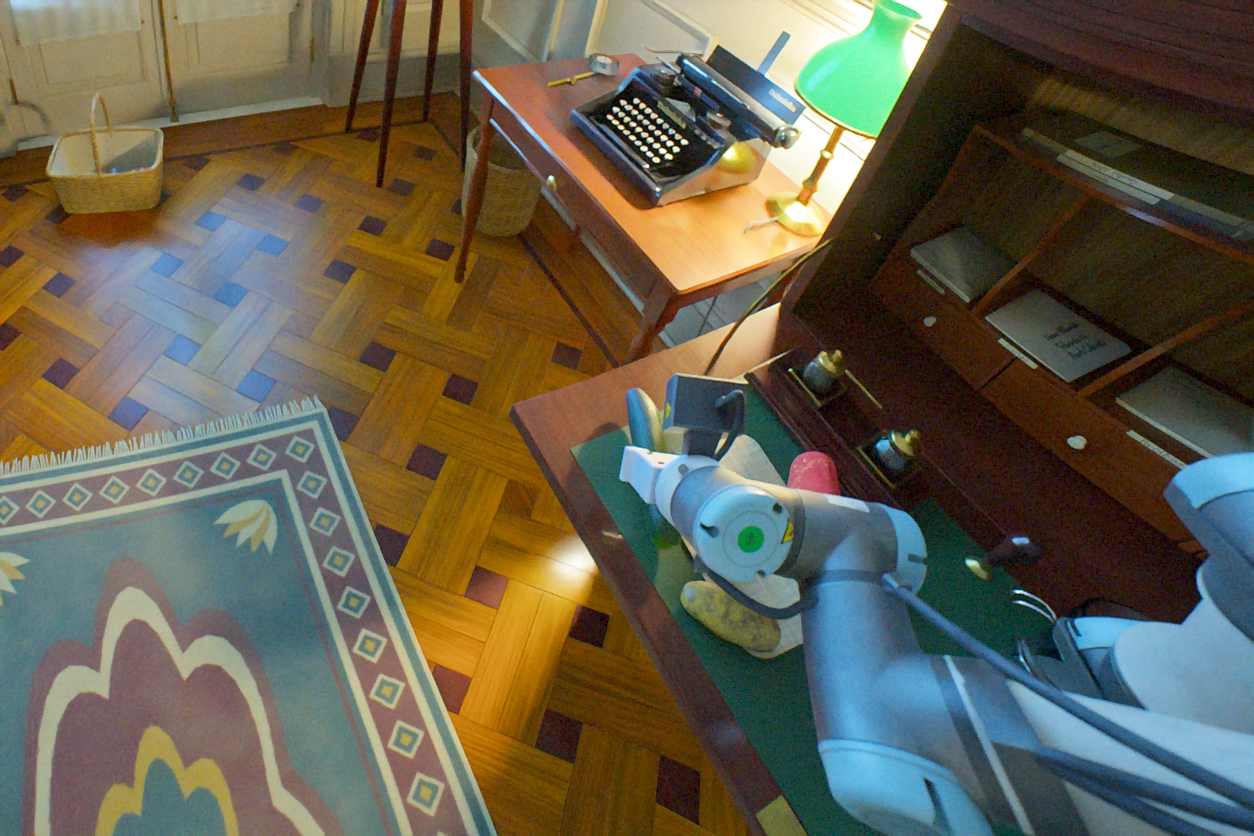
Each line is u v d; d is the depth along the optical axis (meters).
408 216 2.156
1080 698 0.260
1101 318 0.754
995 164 0.830
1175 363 0.696
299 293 1.862
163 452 1.425
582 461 0.682
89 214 2.058
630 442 0.702
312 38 2.522
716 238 1.111
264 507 1.343
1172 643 0.336
